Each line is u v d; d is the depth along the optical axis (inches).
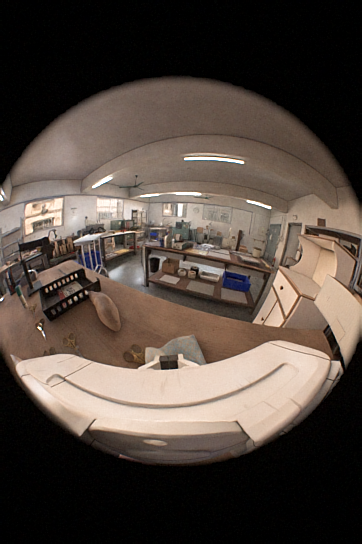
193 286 70.98
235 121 18.27
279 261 144.54
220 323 11.50
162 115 22.21
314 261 22.14
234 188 138.16
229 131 30.66
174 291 76.63
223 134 36.17
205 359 7.59
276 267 153.12
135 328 10.08
